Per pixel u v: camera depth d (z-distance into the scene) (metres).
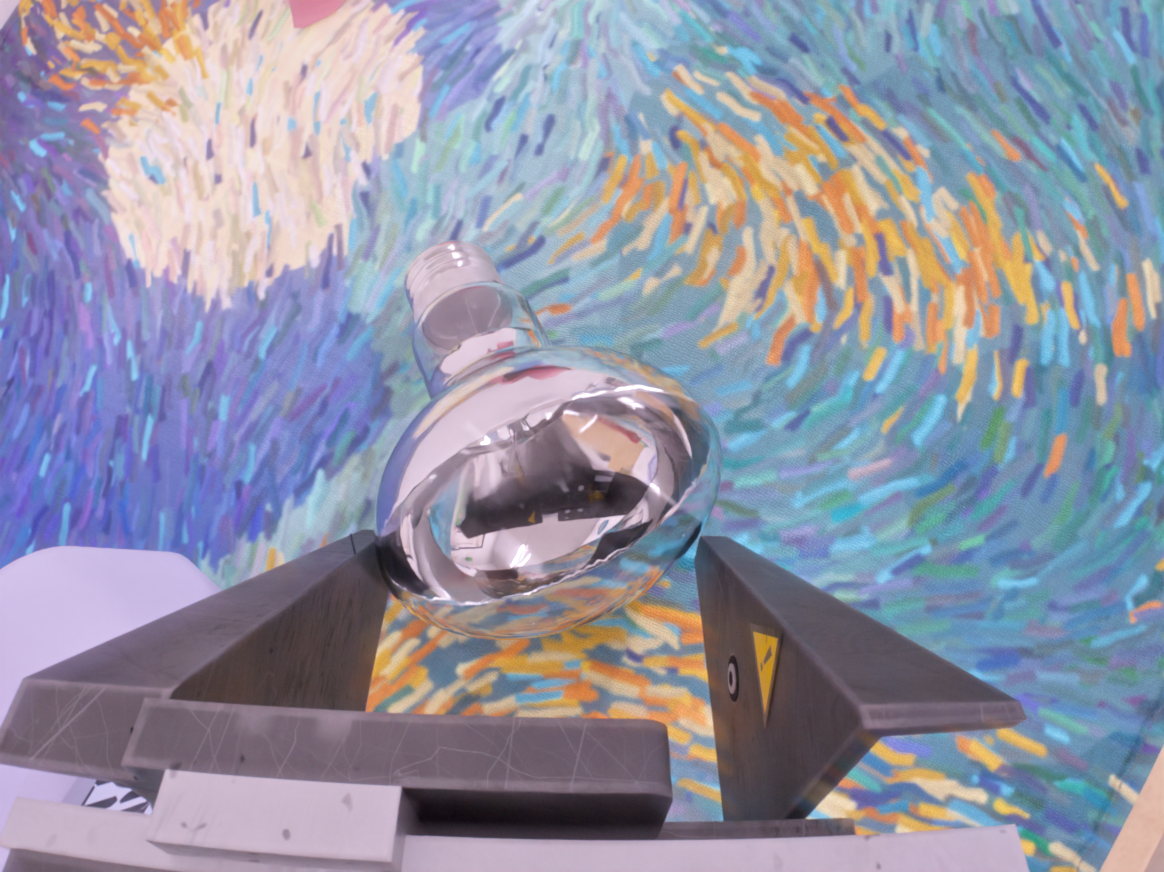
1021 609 0.178
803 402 0.195
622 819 0.069
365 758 0.063
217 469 0.216
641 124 0.214
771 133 0.208
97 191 0.241
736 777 0.124
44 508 0.224
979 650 0.178
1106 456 0.181
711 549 0.153
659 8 0.220
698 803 0.182
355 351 0.216
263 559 0.209
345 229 0.223
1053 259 0.191
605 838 0.074
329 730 0.065
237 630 0.092
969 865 0.062
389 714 0.066
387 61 0.232
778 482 0.192
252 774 0.062
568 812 0.067
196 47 0.246
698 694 0.186
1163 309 0.184
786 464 0.193
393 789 0.062
